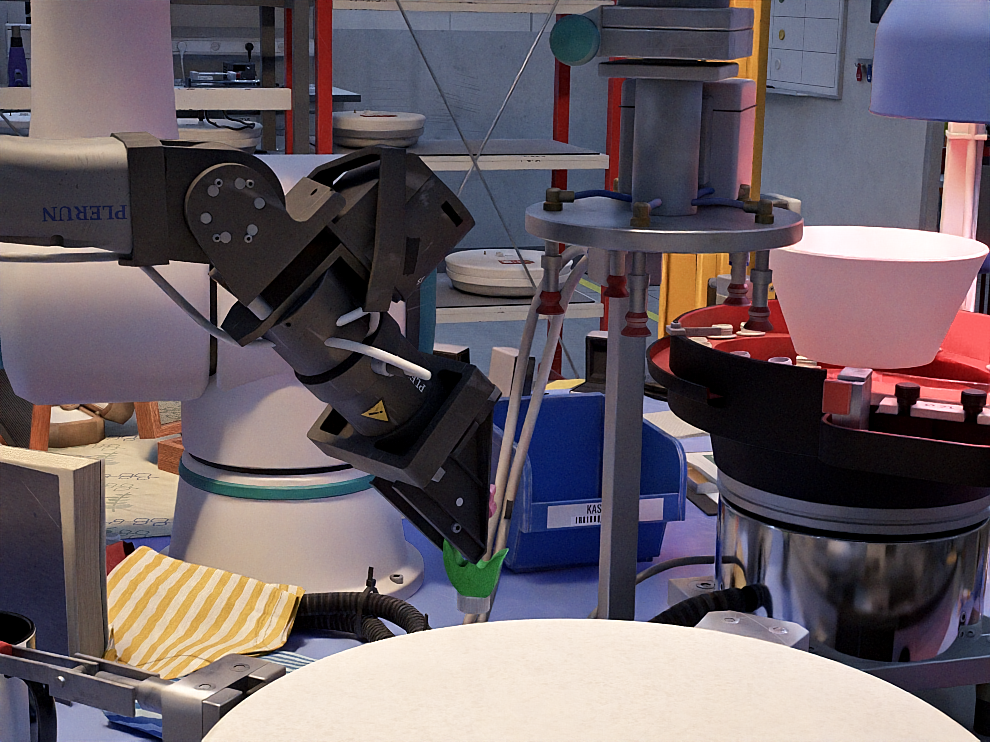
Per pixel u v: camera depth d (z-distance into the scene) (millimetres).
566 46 891
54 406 2010
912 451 959
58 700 1248
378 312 901
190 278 1346
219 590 1359
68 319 1334
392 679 768
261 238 857
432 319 1412
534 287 4264
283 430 1403
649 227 911
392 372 897
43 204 826
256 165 858
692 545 1638
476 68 7999
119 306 1340
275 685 758
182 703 755
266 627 1340
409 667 782
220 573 1371
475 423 946
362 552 1448
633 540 1126
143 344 1358
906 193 5408
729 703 750
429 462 919
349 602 1370
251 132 4126
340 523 1432
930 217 5307
